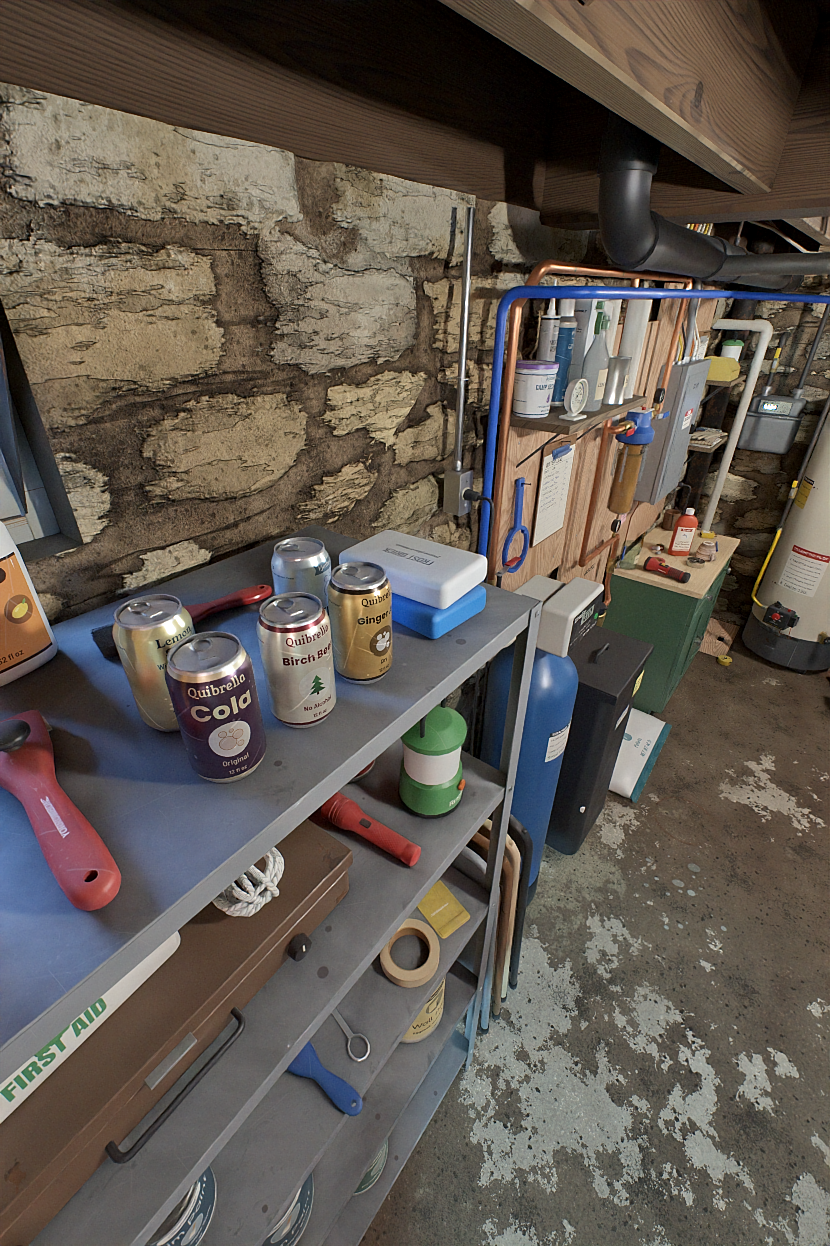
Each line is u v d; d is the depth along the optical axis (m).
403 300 1.019
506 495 1.484
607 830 2.214
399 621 0.680
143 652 0.460
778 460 3.220
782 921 1.898
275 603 0.486
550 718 1.442
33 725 0.484
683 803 2.335
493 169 1.109
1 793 0.452
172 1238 0.644
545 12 0.387
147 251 0.666
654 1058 1.555
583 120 1.168
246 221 0.747
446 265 1.115
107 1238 0.473
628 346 1.522
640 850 2.136
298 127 0.762
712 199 1.091
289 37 0.712
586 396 1.323
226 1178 0.755
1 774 0.436
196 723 0.418
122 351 0.682
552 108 1.193
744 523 3.467
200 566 0.869
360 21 0.782
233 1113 0.546
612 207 0.944
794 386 3.038
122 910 0.368
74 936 0.353
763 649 3.181
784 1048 1.578
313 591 0.590
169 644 0.466
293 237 0.825
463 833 0.831
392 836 0.789
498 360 1.163
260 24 0.680
